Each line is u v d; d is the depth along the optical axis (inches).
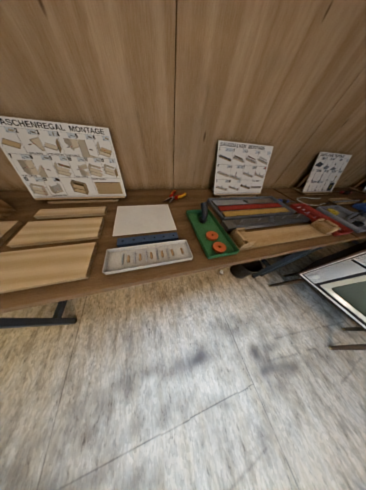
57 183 20.30
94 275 13.24
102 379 28.17
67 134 17.98
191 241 18.50
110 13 12.46
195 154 25.71
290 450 24.49
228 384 29.77
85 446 22.49
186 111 19.90
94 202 22.87
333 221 26.70
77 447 22.34
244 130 24.25
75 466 21.17
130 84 16.37
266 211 26.68
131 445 23.04
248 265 50.89
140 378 28.90
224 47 15.78
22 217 18.13
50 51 13.30
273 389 30.00
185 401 27.28
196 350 33.48
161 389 28.10
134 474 21.24
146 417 25.32
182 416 25.88
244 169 28.55
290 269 57.02
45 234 15.65
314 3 14.78
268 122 24.12
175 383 28.95
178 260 14.98
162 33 14.00
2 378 26.75
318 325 41.35
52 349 30.63
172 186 30.64
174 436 24.17
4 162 19.61
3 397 25.12
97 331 33.99
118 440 23.24
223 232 20.10
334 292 32.05
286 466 23.27
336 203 35.83
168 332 35.57
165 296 42.48
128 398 26.72
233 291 46.47
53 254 13.80
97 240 16.65
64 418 24.22
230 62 16.90
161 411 26.02
